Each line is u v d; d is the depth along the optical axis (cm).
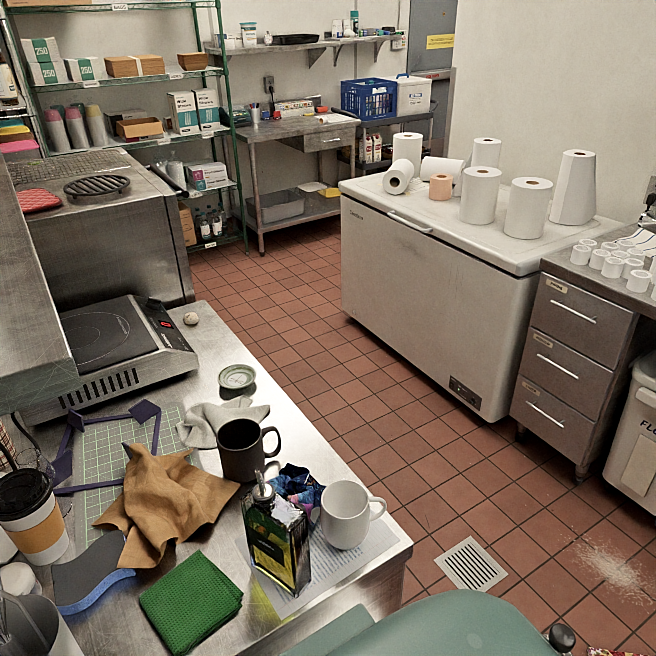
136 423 114.5
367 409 249.5
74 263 138.6
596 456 197.2
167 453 106.8
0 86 222.2
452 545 187.2
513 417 218.2
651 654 155.2
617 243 178.8
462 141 289.6
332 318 320.2
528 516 196.8
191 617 77.6
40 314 48.3
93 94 338.8
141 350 121.4
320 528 91.2
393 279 257.6
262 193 436.7
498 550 185.2
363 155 417.2
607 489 202.9
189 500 92.6
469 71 270.8
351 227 276.3
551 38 227.7
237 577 84.0
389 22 427.3
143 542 86.7
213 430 111.1
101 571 82.3
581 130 228.8
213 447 108.0
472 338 220.5
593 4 208.5
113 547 85.7
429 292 236.1
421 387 262.4
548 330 188.2
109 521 90.3
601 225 214.5
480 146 223.2
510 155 265.0
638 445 177.6
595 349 173.7
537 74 238.6
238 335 306.5
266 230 388.2
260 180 430.3
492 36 252.7
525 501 202.6
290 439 109.8
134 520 88.4
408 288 249.1
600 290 165.4
